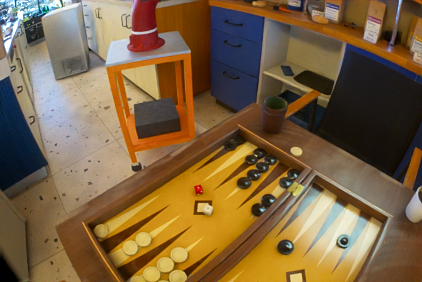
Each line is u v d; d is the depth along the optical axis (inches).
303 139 25.28
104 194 18.25
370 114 38.78
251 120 27.72
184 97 83.18
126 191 18.84
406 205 17.32
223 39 64.96
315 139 25.31
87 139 65.26
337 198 18.56
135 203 17.65
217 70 72.26
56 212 43.23
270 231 16.28
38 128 61.03
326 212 17.47
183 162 20.46
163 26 63.96
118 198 18.13
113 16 77.84
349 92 45.56
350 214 17.10
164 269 13.19
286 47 65.30
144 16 41.00
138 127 52.49
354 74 39.82
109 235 14.89
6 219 29.46
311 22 44.91
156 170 21.10
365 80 38.51
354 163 22.29
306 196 18.90
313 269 13.48
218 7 60.94
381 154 37.73
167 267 13.35
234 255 13.79
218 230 16.30
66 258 34.56
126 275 12.51
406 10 38.42
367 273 11.74
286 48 65.54
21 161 43.15
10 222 30.63
